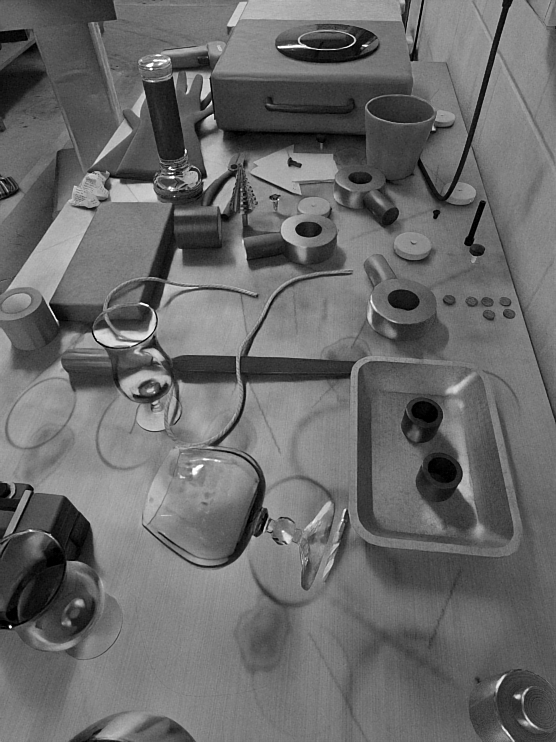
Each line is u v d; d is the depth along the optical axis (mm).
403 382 506
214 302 603
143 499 439
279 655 358
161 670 354
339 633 367
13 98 3118
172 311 594
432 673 349
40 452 472
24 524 362
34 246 2106
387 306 550
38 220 2232
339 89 791
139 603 383
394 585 388
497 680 302
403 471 450
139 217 673
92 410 502
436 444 468
